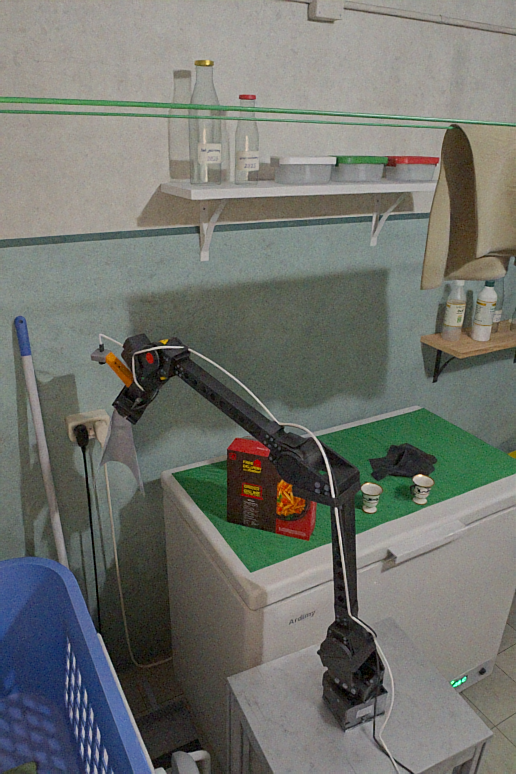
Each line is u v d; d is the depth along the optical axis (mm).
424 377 2247
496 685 2009
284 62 1522
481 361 2383
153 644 2071
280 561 1336
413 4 1640
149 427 1734
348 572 1070
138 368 1263
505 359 2457
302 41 1524
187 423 1794
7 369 1468
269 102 1543
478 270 1029
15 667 986
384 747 1099
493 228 988
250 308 1752
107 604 1903
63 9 1240
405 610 1568
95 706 775
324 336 1930
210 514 1494
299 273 1791
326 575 1336
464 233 1002
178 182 1505
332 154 1694
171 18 1351
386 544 1409
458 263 1026
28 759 893
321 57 1566
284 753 1091
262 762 1113
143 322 1601
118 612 1938
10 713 965
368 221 1844
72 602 874
